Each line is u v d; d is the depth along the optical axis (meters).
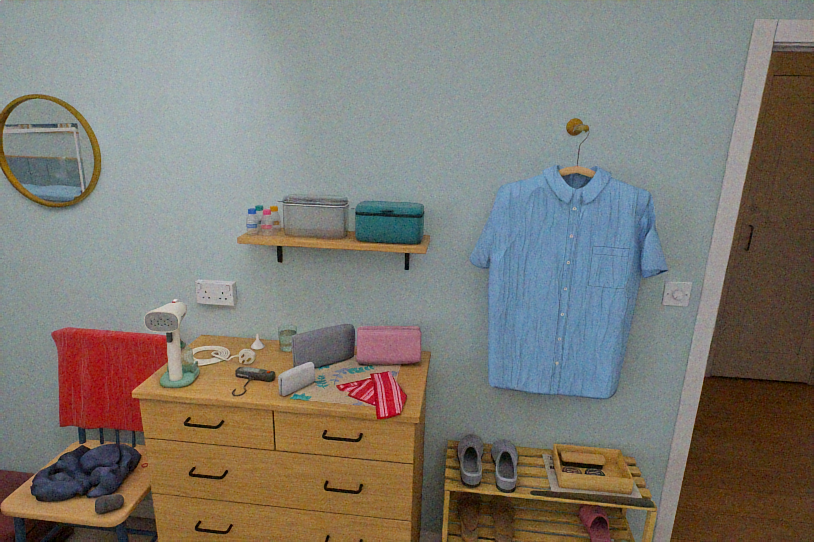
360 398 1.637
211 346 1.960
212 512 1.763
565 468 1.871
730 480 2.730
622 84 1.656
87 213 1.998
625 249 1.648
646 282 1.822
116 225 1.998
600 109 1.684
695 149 1.684
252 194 1.900
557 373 1.802
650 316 1.854
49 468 1.927
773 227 3.483
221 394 1.646
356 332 2.005
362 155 1.814
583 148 1.723
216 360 1.851
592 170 1.638
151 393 1.644
